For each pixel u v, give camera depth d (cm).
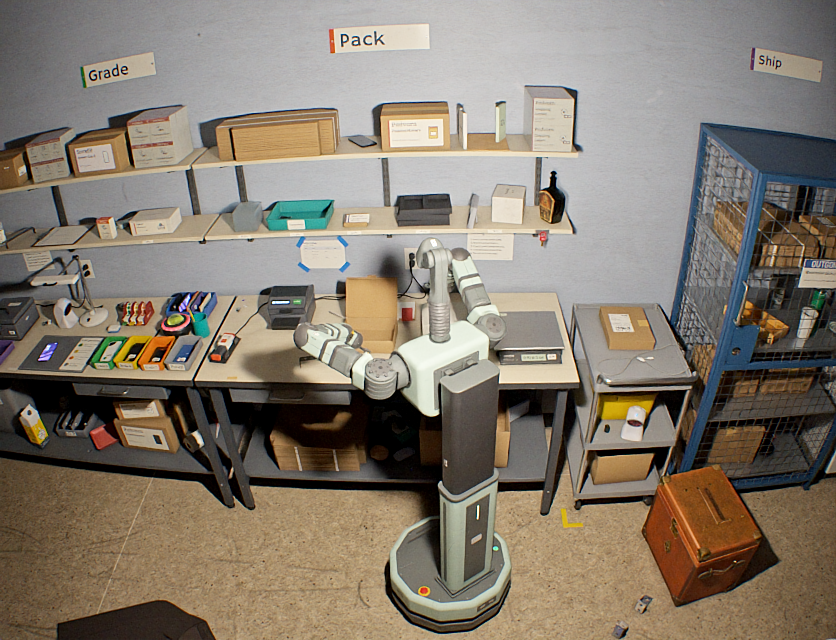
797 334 255.8
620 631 233.0
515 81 251.3
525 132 253.7
